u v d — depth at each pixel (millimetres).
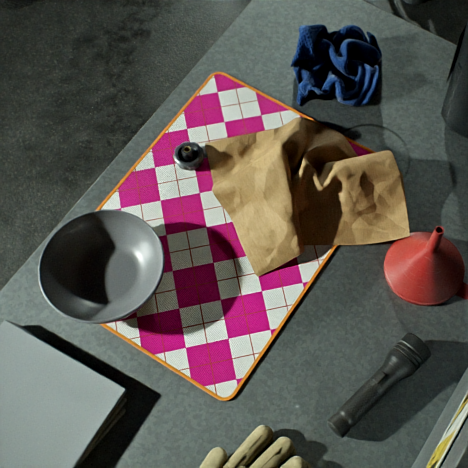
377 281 991
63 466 868
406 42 1156
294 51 1146
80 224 976
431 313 974
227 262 996
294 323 965
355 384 934
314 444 903
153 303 971
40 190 1976
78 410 895
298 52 1083
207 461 871
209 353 945
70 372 914
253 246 996
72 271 974
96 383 909
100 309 949
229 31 1160
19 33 2190
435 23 2225
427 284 955
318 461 894
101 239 990
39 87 2112
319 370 940
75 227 974
